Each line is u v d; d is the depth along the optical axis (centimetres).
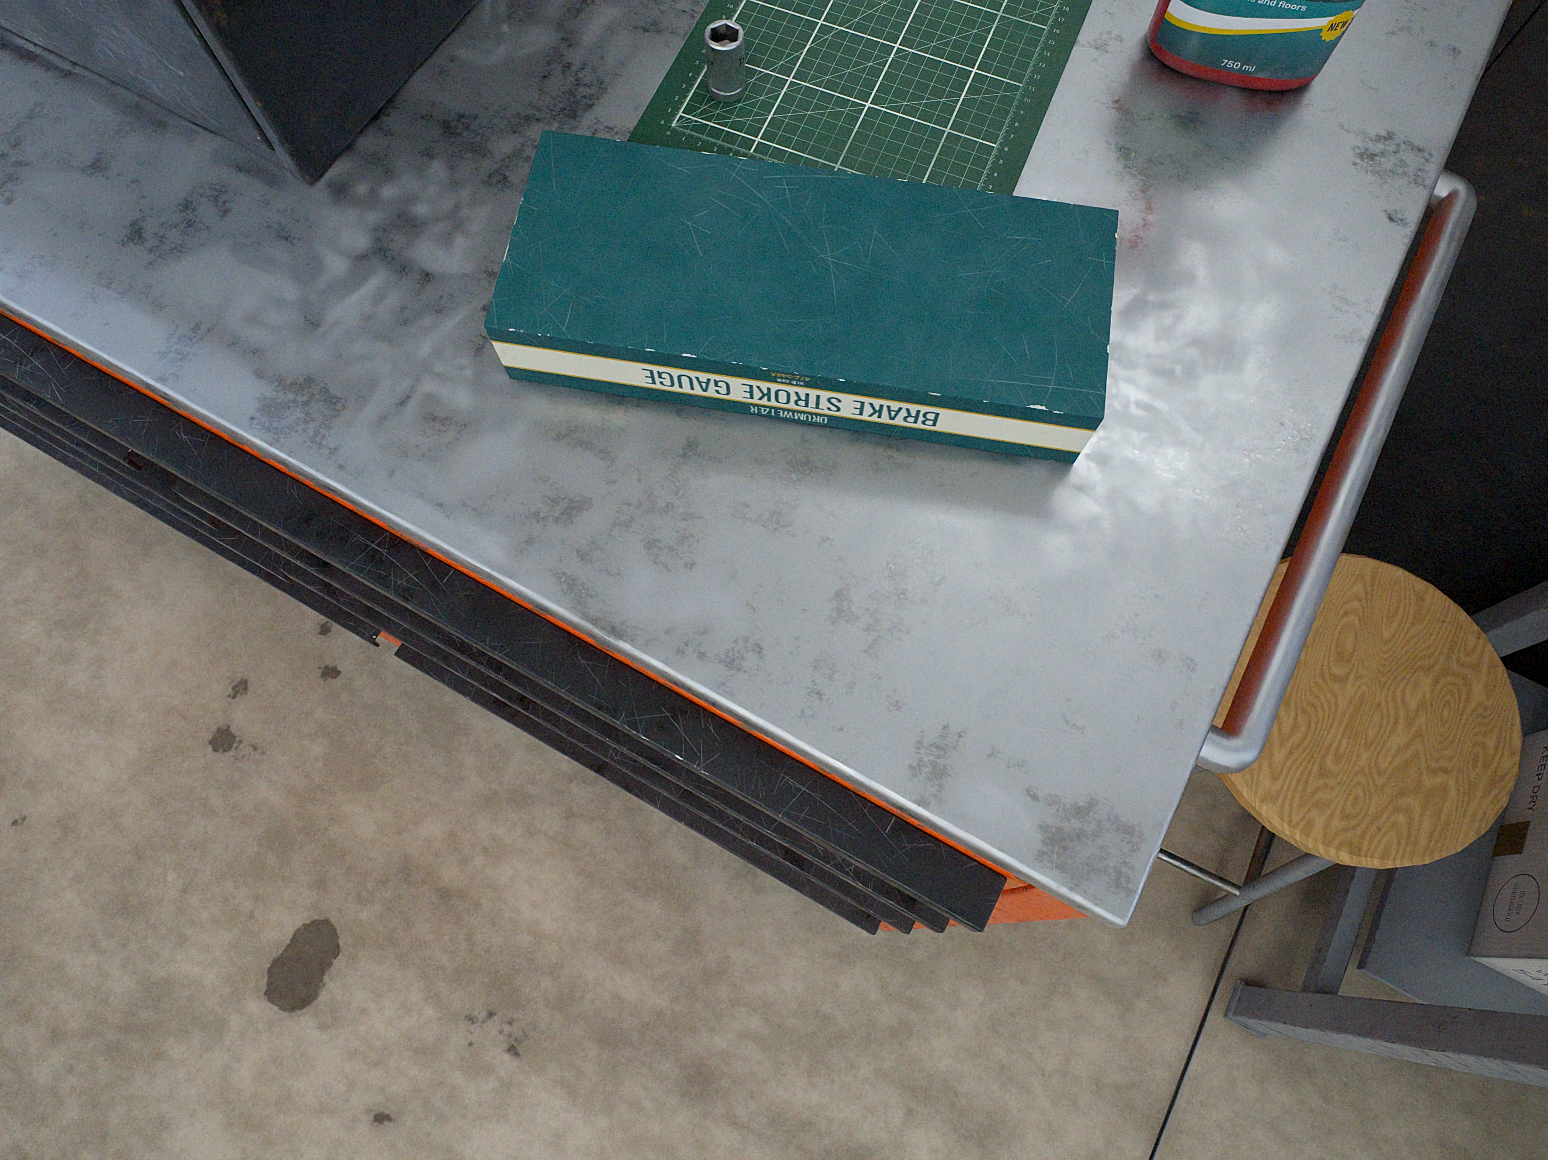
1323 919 155.0
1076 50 60.5
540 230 49.2
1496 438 124.0
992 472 50.7
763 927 153.6
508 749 162.5
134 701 164.5
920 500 50.1
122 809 158.5
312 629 169.1
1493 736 99.2
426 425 51.2
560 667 52.7
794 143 57.4
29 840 156.7
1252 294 54.6
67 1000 148.9
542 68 59.5
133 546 173.8
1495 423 122.1
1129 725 46.3
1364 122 58.8
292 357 52.5
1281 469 50.9
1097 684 47.0
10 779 159.9
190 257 54.6
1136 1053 148.2
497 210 55.9
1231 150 58.0
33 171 56.4
